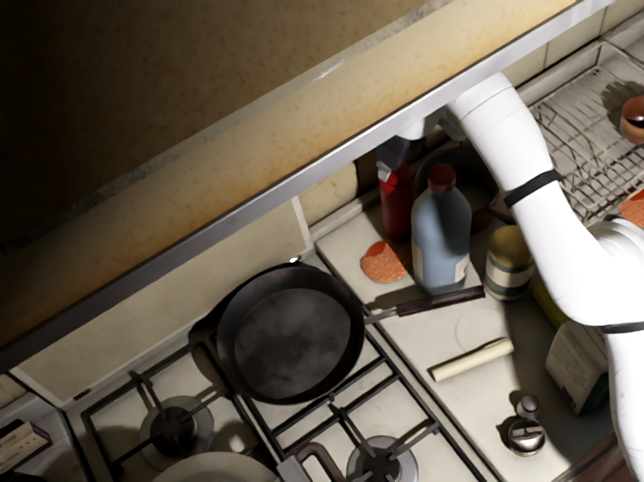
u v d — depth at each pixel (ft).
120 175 1.005
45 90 0.957
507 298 3.639
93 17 0.963
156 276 1.185
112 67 0.981
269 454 3.467
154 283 3.426
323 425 3.563
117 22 0.974
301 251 3.969
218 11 1.017
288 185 1.220
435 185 3.036
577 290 2.267
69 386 3.595
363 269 3.890
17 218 0.968
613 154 4.168
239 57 1.036
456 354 3.553
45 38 0.947
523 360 3.485
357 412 3.576
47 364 3.381
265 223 3.605
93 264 1.087
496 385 3.434
